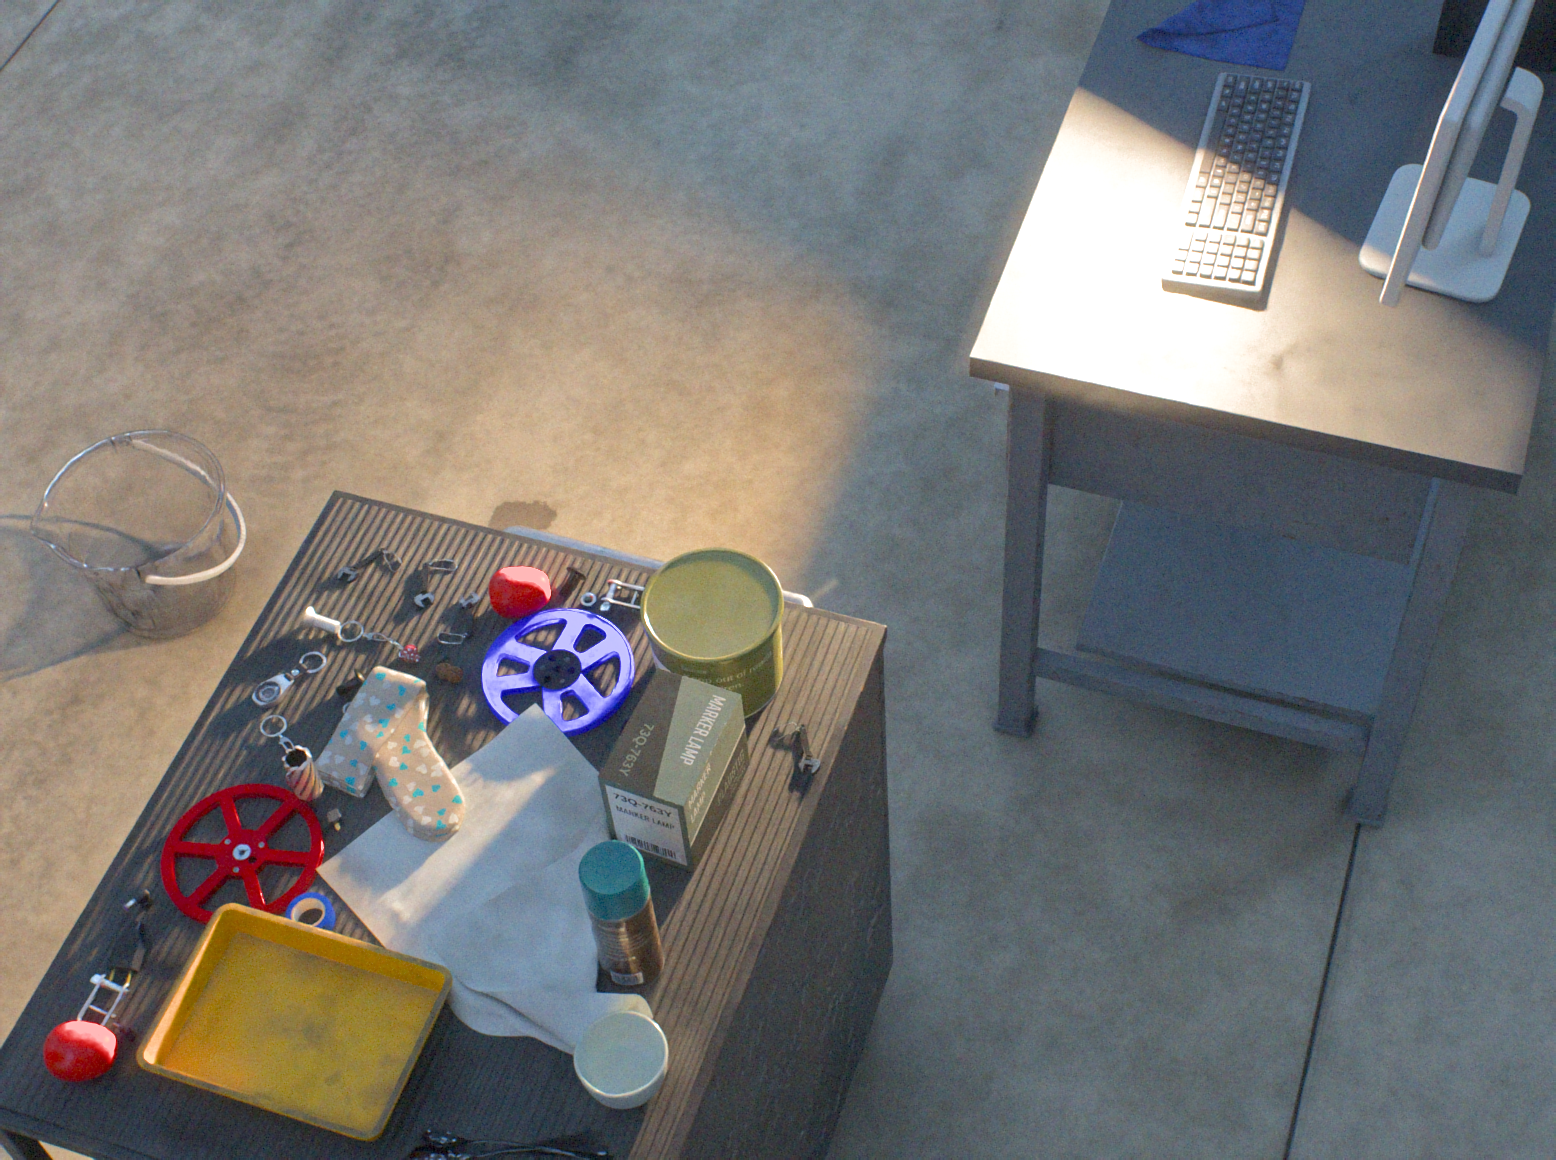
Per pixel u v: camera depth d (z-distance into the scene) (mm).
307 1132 2254
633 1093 2208
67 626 3913
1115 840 3541
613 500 4025
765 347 4238
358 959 2352
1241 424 2879
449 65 4796
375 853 2450
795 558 3922
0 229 4551
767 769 2492
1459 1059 3284
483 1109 2260
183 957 2384
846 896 2784
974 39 4759
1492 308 2956
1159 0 3380
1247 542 3616
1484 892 3450
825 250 4390
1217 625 3518
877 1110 3282
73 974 2379
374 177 4589
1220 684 3469
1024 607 3398
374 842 2459
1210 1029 3334
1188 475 3144
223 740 2554
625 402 4170
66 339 4348
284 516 4042
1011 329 2978
